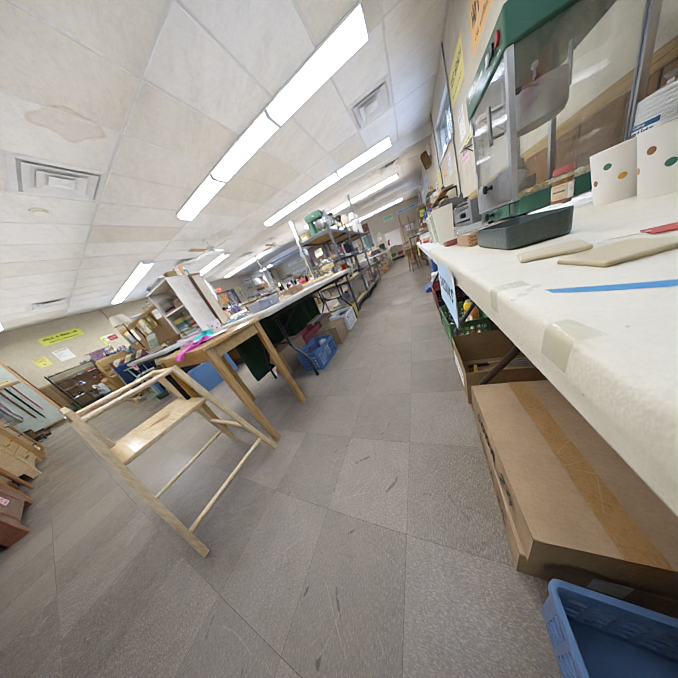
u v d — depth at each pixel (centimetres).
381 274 617.9
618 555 23.9
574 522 28.0
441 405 86.2
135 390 61.2
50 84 104.9
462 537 46.1
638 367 5.5
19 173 141.2
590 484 30.8
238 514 73.2
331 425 101.1
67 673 47.1
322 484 72.9
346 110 221.2
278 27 123.5
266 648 40.7
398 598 41.0
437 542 47.0
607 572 26.3
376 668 34.0
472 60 135.2
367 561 48.5
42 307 376.1
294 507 68.4
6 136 117.5
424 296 245.4
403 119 277.8
